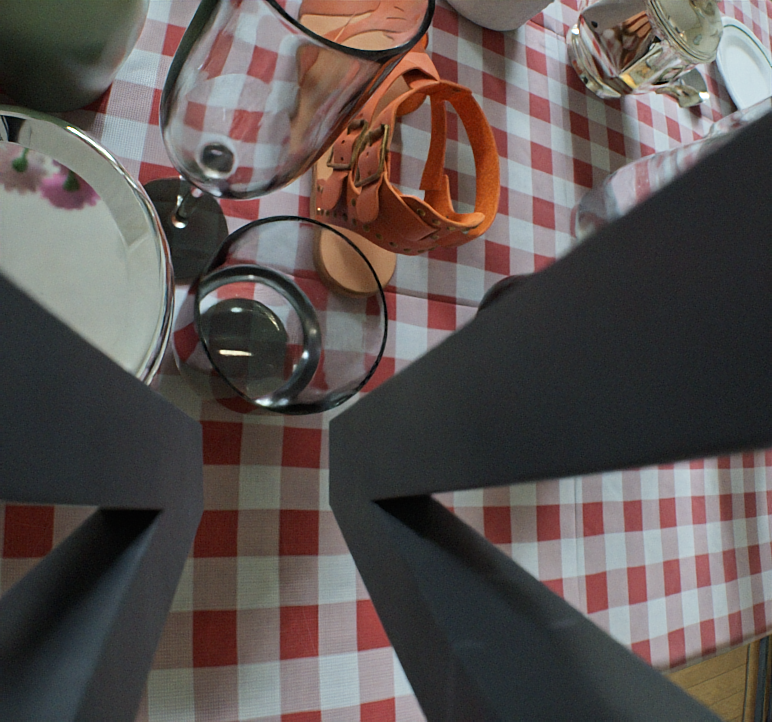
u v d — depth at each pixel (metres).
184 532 0.059
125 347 0.223
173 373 0.313
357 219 0.311
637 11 0.433
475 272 0.421
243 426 0.328
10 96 0.281
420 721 0.339
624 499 0.466
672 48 0.436
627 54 0.456
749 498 0.557
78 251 0.220
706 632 0.483
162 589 0.050
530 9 0.430
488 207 0.309
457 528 0.052
